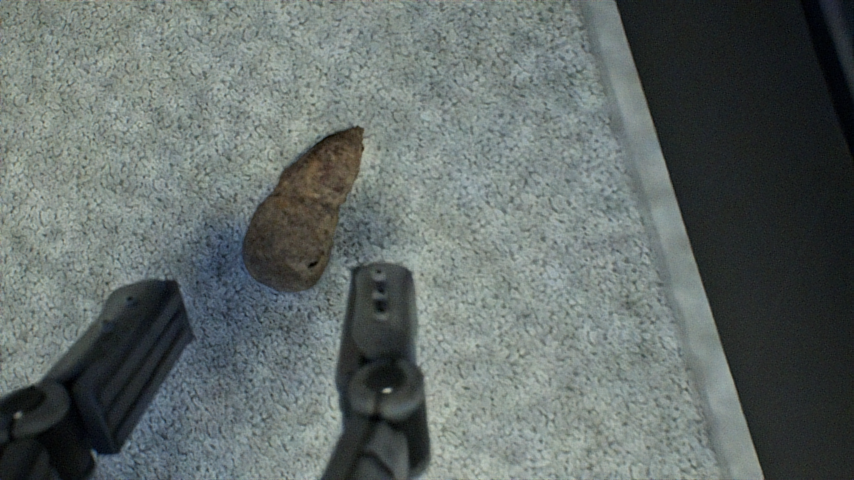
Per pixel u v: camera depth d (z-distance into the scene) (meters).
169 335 0.127
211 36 0.209
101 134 0.211
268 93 0.205
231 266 0.202
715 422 0.181
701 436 0.181
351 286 0.124
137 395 0.115
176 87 0.209
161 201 0.206
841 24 0.195
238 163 0.204
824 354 0.183
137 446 0.200
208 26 0.209
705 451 0.180
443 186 0.195
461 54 0.198
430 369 0.192
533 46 0.195
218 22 0.209
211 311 0.201
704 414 0.181
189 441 0.199
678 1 0.195
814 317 0.184
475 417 0.189
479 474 0.188
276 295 0.199
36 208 0.212
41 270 0.210
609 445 0.184
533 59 0.195
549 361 0.188
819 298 0.184
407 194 0.197
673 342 0.184
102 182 0.209
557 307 0.189
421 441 0.096
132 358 0.113
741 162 0.189
